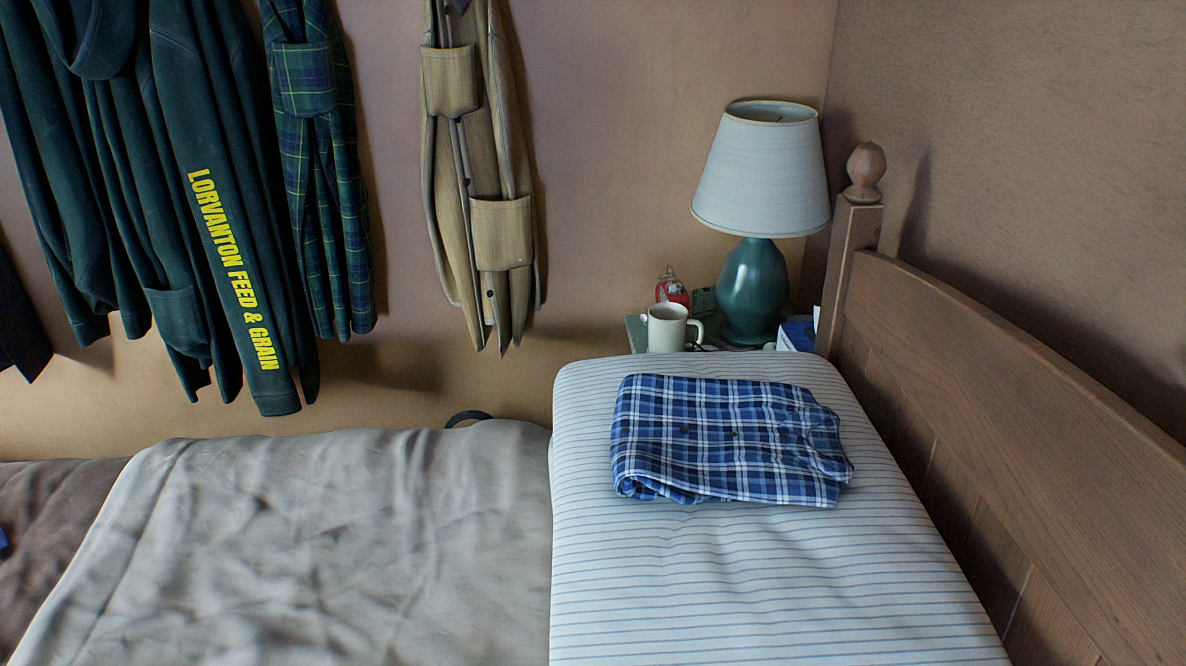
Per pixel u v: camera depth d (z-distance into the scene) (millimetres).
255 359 1566
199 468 1202
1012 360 767
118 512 1130
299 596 1002
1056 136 873
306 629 962
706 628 713
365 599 1004
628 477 841
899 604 733
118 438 1873
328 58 1367
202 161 1362
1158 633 591
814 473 860
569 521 854
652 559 782
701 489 832
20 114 1341
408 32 1459
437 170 1486
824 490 836
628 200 1663
